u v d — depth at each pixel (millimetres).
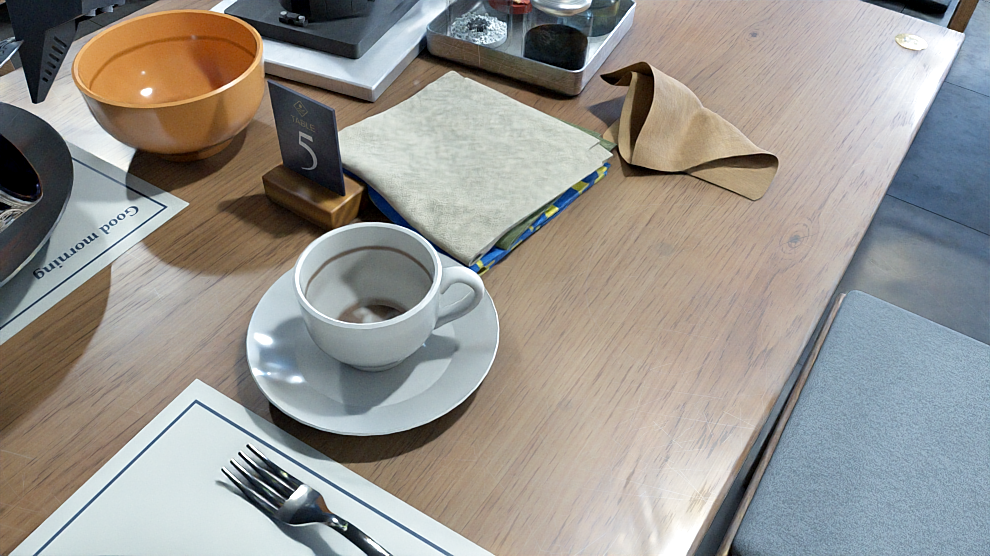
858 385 846
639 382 492
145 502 424
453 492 436
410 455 451
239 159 629
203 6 797
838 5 846
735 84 730
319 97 692
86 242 559
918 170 1872
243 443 452
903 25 821
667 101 638
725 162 636
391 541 415
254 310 497
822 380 849
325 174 565
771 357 509
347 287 503
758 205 612
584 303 536
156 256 553
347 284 502
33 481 431
